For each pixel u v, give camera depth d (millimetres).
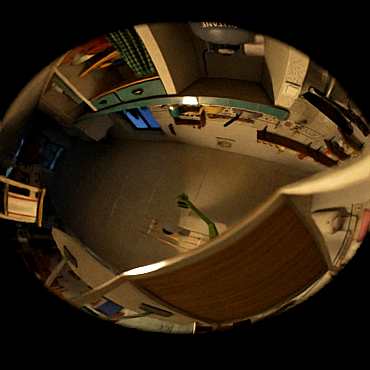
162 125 1640
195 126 1362
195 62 398
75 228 1911
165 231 1515
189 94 455
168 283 161
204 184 1751
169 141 2168
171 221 1627
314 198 1144
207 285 144
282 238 160
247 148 1590
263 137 1038
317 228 119
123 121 1839
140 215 1746
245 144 1507
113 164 2319
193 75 490
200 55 338
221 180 1721
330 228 407
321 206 898
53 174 3001
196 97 440
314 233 118
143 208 1783
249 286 115
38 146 1336
